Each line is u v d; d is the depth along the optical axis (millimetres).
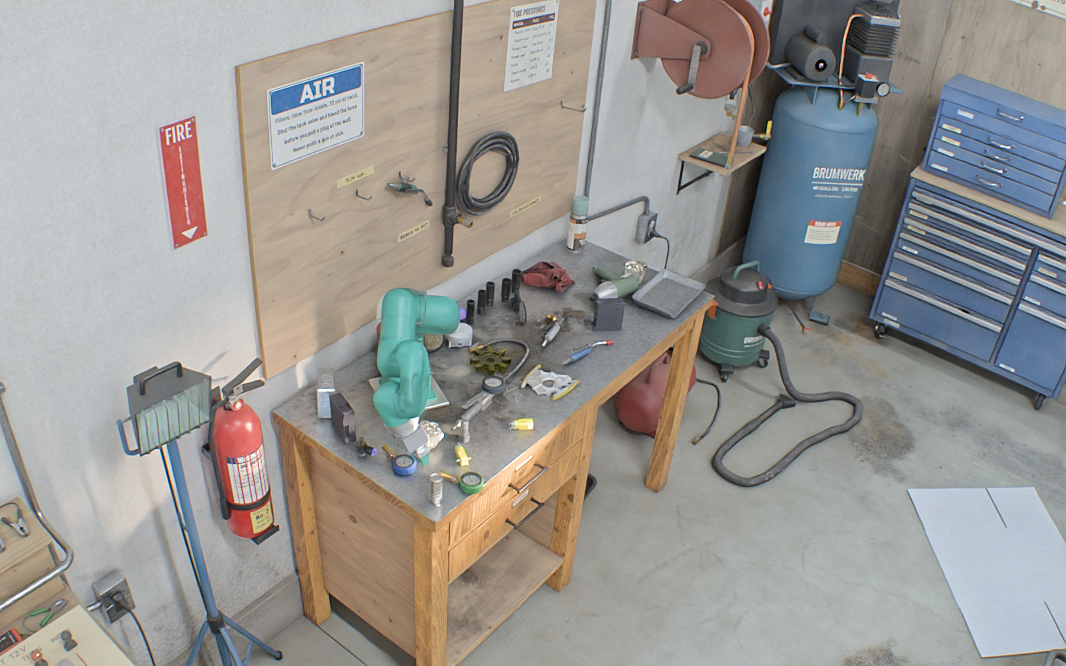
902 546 3330
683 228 4244
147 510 2146
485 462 2273
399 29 2194
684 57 3102
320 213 2236
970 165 3895
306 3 1943
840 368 4324
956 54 4096
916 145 4424
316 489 2513
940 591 3138
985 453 3841
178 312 2002
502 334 2755
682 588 3104
